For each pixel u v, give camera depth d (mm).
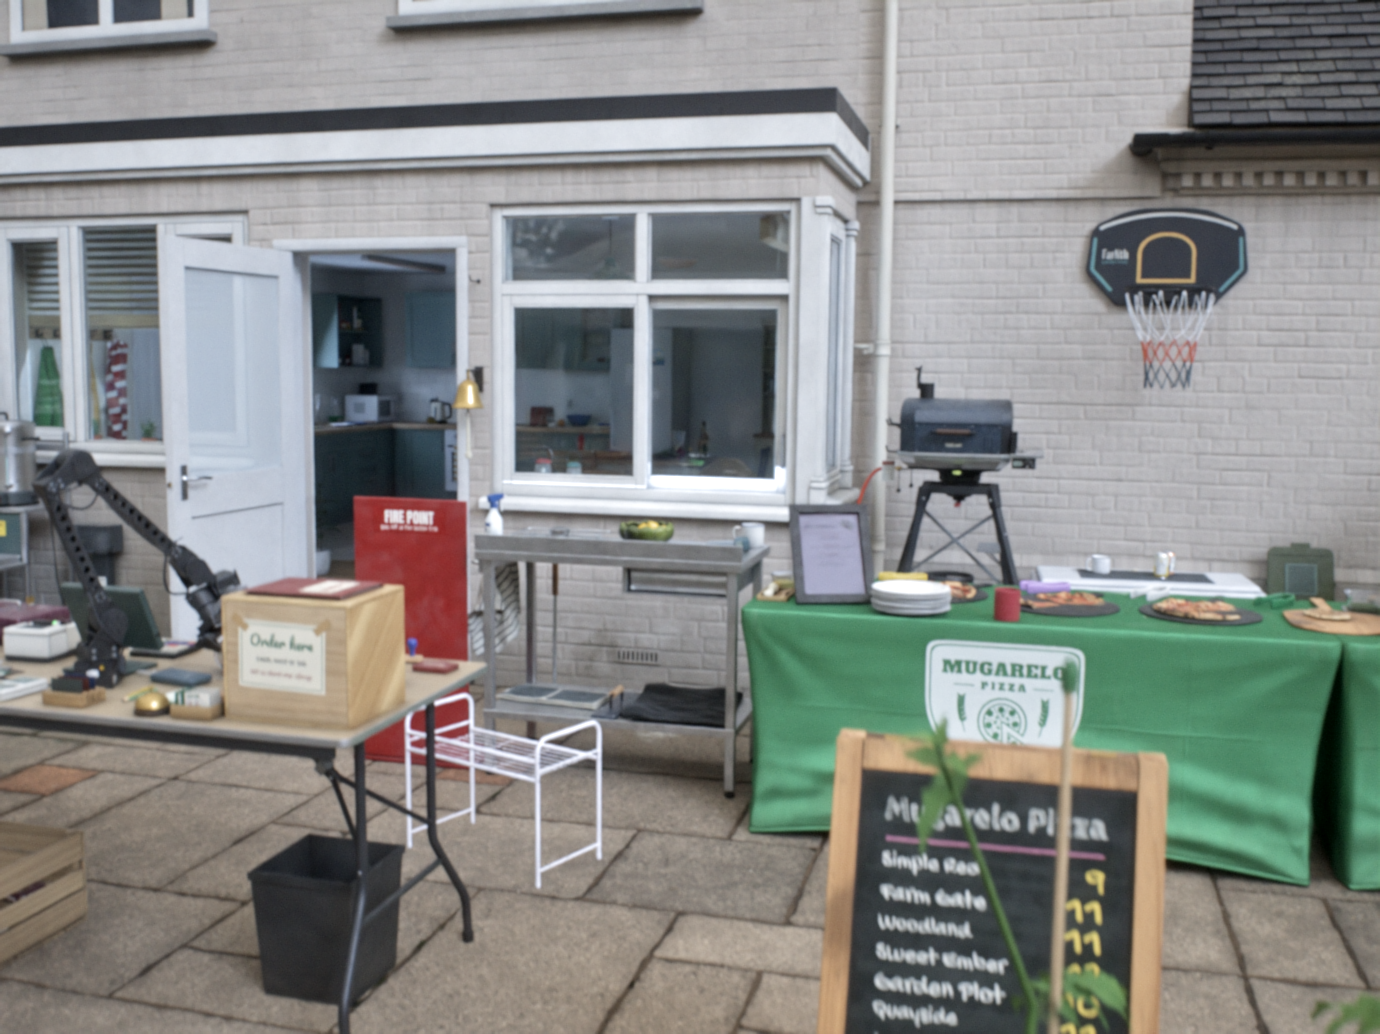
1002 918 1358
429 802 3321
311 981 3149
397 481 13051
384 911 3263
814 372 5741
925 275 6715
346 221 6233
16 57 7914
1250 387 6375
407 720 4134
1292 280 6275
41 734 5367
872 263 6777
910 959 2173
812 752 4316
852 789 2240
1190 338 6115
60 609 3693
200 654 3514
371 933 3205
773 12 6736
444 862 3388
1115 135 6384
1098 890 2123
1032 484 6689
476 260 6085
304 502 6601
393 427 12955
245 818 4428
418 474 12994
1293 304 6285
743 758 5185
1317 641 3890
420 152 6022
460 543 4903
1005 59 6475
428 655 4987
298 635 2819
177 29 7576
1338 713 3991
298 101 7466
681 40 6873
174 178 6443
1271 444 6379
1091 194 6442
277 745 2798
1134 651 4023
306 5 7390
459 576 4918
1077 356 6566
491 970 3346
